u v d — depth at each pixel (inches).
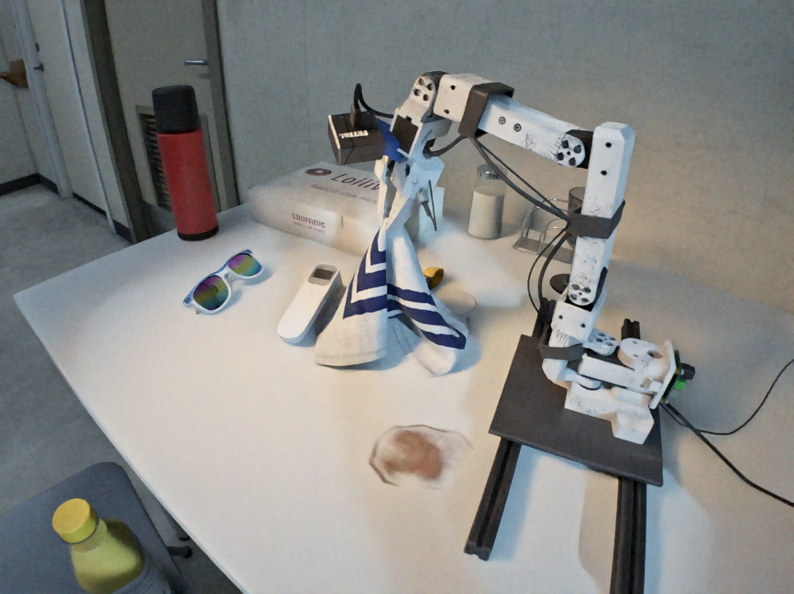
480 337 21.10
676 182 26.33
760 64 20.51
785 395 17.36
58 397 52.64
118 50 68.80
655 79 24.52
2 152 119.31
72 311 21.78
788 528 11.84
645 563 10.80
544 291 24.94
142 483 43.16
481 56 30.75
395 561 11.81
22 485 40.76
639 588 10.16
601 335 15.08
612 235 13.33
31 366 57.27
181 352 19.42
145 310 22.16
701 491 13.48
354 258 27.78
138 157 79.87
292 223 30.13
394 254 18.68
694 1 21.21
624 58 25.09
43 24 87.93
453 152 35.73
